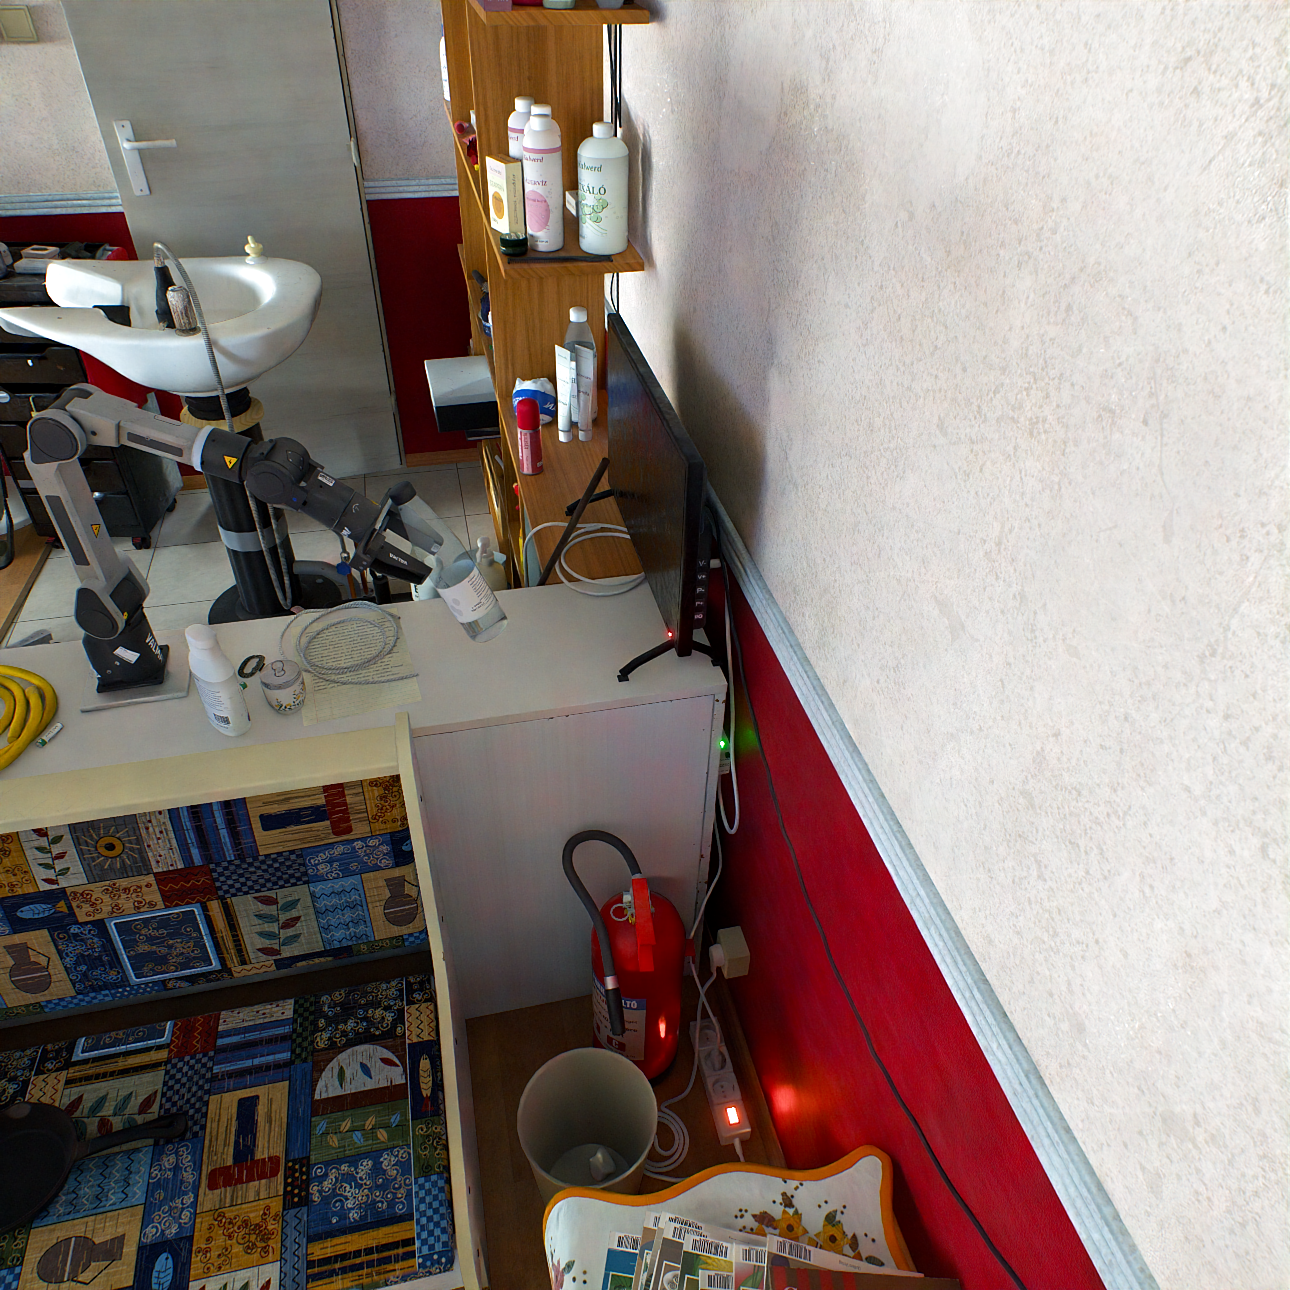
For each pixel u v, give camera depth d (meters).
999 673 0.795
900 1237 1.078
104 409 1.170
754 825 1.567
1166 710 0.611
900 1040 1.094
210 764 1.288
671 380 1.721
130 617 1.370
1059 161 0.642
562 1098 1.597
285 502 1.213
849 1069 1.273
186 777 1.269
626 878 1.713
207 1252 1.163
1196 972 0.614
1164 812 0.624
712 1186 1.120
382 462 3.488
